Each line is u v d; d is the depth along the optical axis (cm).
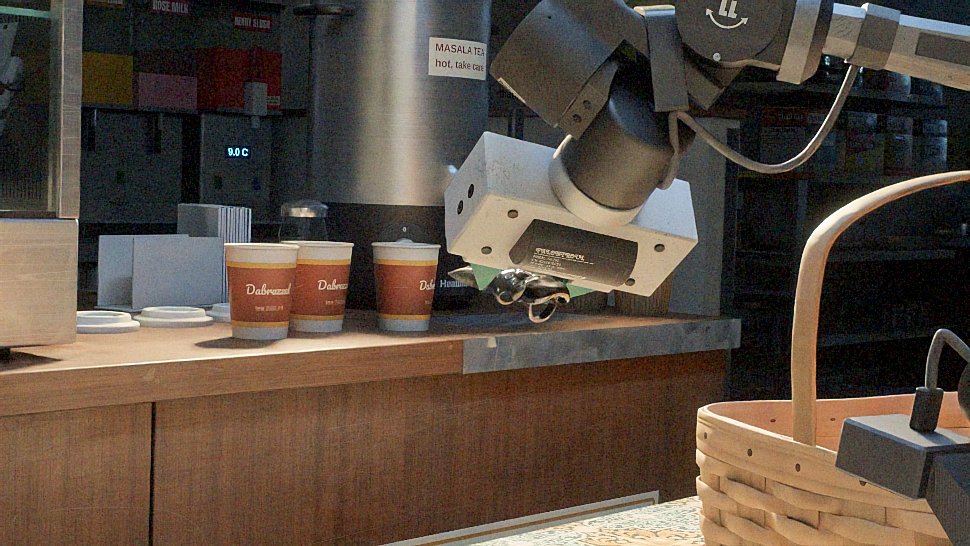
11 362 134.3
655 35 84.5
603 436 186.7
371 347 156.2
